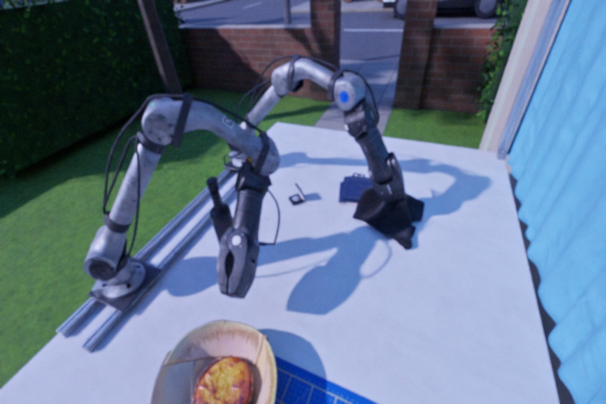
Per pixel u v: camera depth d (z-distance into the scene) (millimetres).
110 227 638
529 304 666
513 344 602
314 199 1012
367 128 727
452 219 892
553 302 633
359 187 1020
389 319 661
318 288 736
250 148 617
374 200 931
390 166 782
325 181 1090
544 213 755
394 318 662
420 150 1214
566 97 754
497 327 631
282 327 663
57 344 668
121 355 639
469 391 543
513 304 669
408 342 619
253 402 540
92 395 581
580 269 567
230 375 556
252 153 619
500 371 565
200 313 705
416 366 582
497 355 588
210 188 677
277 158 637
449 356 592
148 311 718
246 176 652
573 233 617
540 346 595
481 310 663
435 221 890
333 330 650
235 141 606
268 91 903
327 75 746
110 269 658
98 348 655
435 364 583
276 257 823
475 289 704
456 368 575
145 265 796
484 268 748
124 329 686
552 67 886
